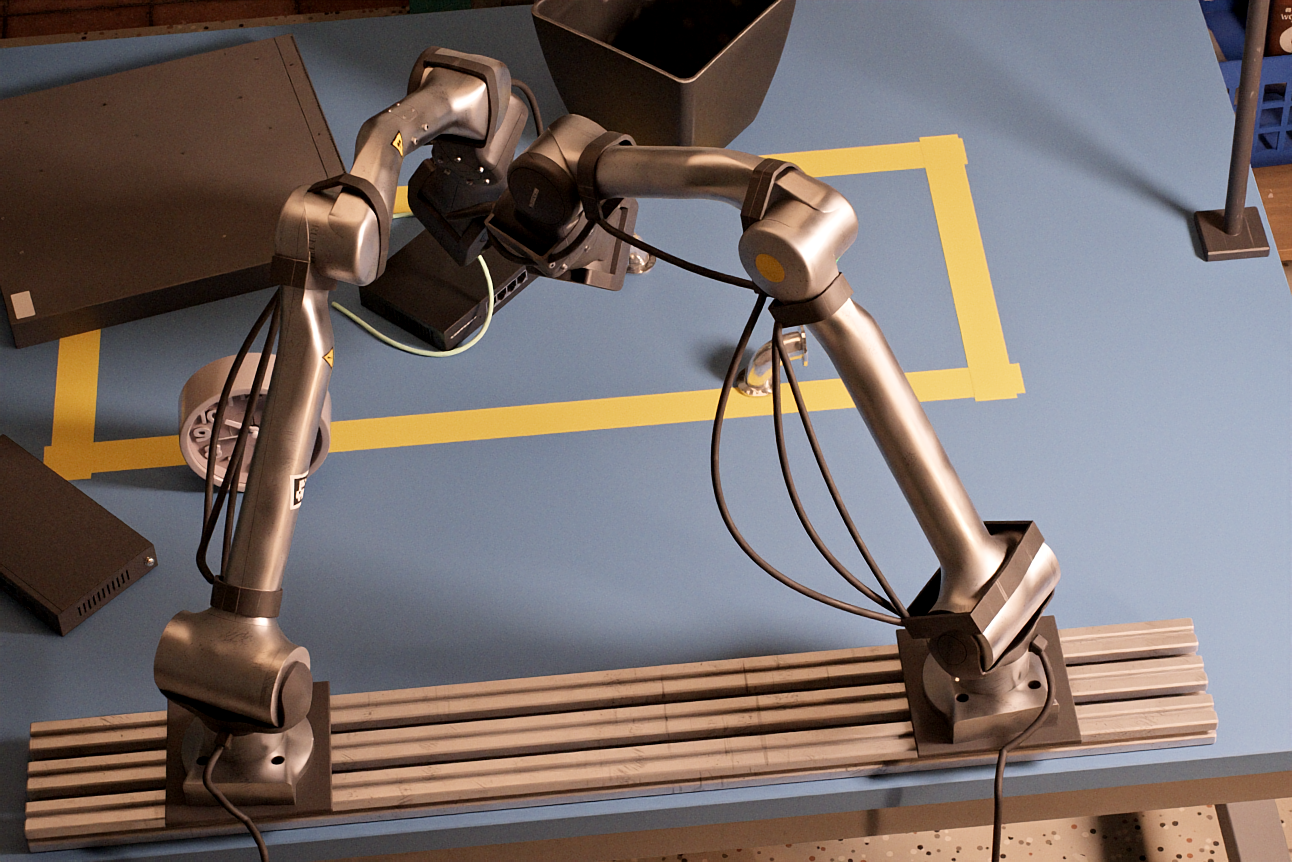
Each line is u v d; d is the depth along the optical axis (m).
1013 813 2.763
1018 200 3.187
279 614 2.855
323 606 2.860
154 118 3.262
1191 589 2.841
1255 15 2.938
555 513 2.926
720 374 3.038
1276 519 2.893
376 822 2.698
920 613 2.654
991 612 2.605
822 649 2.809
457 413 3.014
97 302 3.084
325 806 2.665
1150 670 2.743
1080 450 2.958
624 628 2.832
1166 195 3.185
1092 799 2.760
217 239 3.138
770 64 3.212
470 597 2.862
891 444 2.571
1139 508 2.908
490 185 2.832
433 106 2.680
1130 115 3.266
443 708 2.739
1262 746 2.722
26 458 2.954
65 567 2.863
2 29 4.561
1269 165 4.029
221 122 3.254
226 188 3.187
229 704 2.608
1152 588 2.844
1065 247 3.139
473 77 2.723
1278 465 2.937
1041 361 3.036
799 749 2.697
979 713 2.673
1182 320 3.067
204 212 3.165
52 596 2.840
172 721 2.731
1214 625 2.813
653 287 3.120
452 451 2.982
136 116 3.265
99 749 2.730
